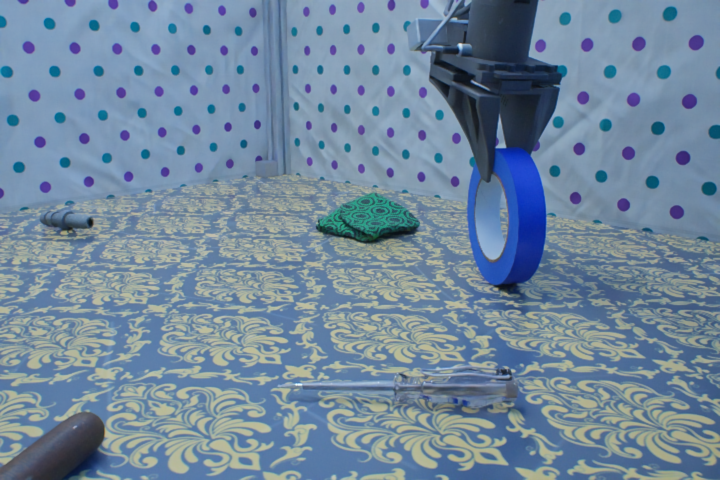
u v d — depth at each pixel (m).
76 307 0.567
